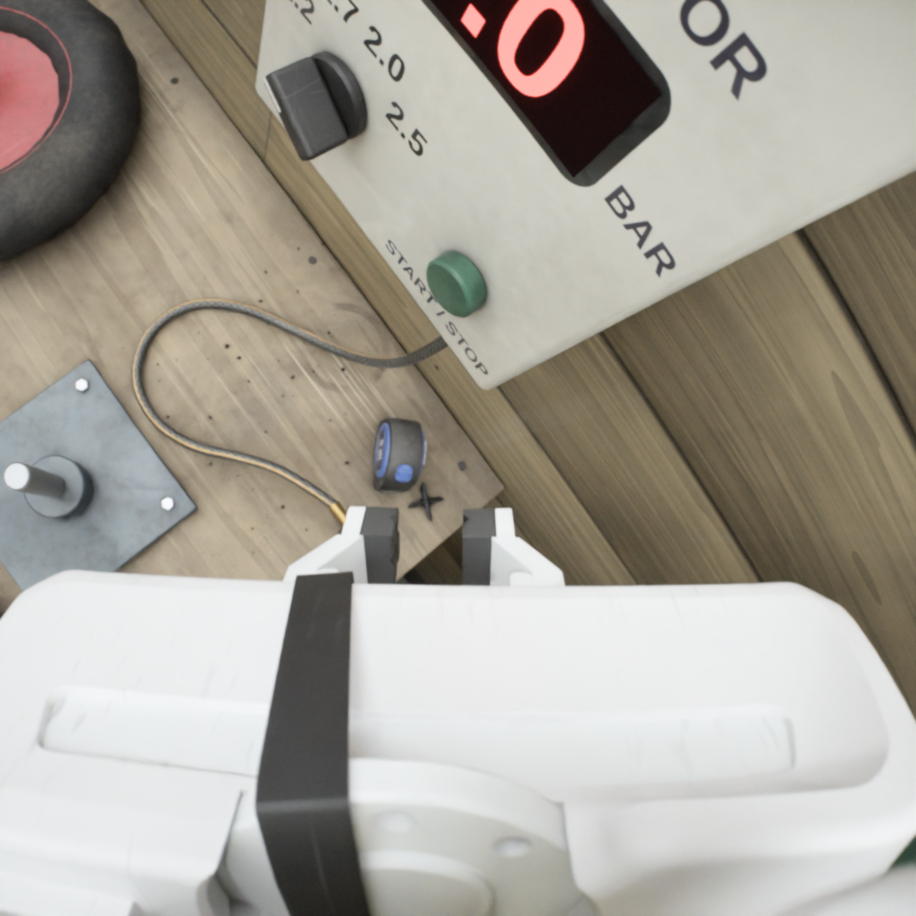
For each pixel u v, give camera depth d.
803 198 0.139
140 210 0.598
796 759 0.099
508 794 0.088
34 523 0.529
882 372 0.266
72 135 0.506
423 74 0.215
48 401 0.544
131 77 0.546
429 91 0.219
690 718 0.112
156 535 0.566
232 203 0.631
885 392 0.270
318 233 0.664
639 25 0.141
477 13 0.176
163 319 0.588
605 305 0.225
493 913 0.102
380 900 0.095
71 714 0.110
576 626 0.131
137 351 0.577
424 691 0.117
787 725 0.108
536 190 0.213
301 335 0.625
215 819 0.091
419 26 0.199
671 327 0.361
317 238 0.658
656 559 0.545
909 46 0.098
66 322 0.564
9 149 0.510
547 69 0.173
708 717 0.112
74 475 0.511
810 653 0.121
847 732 0.100
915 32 0.095
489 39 0.180
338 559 0.168
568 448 0.546
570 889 0.096
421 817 0.085
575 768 0.104
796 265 0.269
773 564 0.418
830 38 0.109
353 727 0.112
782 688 0.114
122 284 0.586
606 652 0.125
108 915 0.086
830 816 0.080
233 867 0.096
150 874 0.084
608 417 0.470
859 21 0.102
